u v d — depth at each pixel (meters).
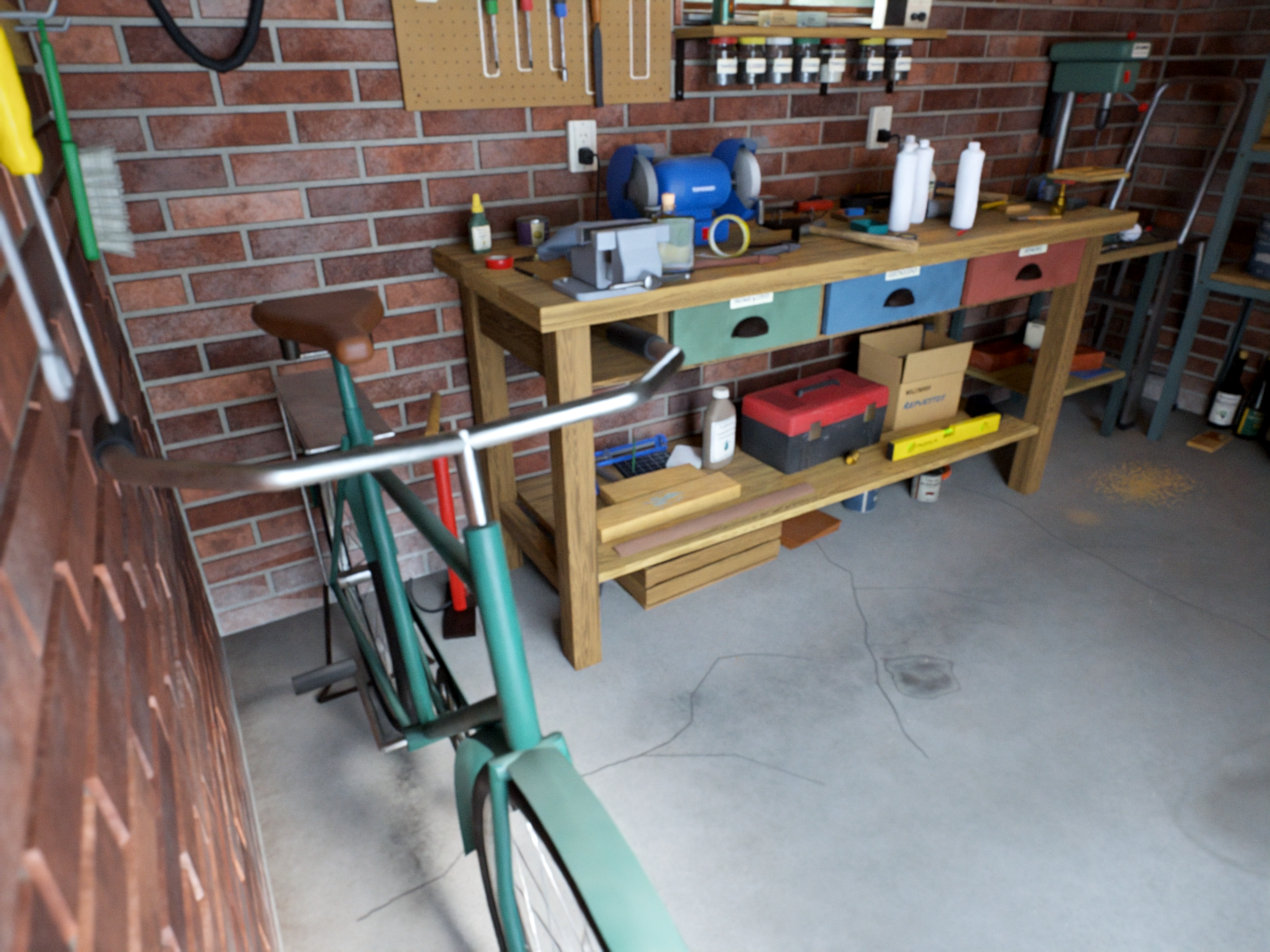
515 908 0.774
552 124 1.880
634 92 1.931
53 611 0.492
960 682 1.799
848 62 2.245
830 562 2.236
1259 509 2.475
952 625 1.981
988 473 2.710
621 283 1.317
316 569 2.024
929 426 2.473
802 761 1.600
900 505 2.520
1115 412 2.915
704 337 1.652
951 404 2.516
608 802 1.515
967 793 1.524
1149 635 1.939
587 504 1.662
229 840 1.010
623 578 2.111
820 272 1.670
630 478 2.100
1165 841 1.428
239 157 1.589
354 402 1.181
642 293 1.467
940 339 2.545
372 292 1.232
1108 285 3.325
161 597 1.008
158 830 0.611
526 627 1.991
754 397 2.223
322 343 1.079
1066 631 1.956
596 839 0.648
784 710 1.726
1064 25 2.609
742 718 1.706
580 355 1.510
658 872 1.383
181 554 1.505
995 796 1.517
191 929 0.618
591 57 1.844
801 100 2.208
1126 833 1.443
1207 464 2.754
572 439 1.577
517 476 2.221
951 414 2.536
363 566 1.595
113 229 1.085
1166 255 3.104
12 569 0.421
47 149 1.133
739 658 1.879
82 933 0.384
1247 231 2.853
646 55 1.909
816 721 1.696
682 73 1.990
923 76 2.394
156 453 1.560
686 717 1.711
